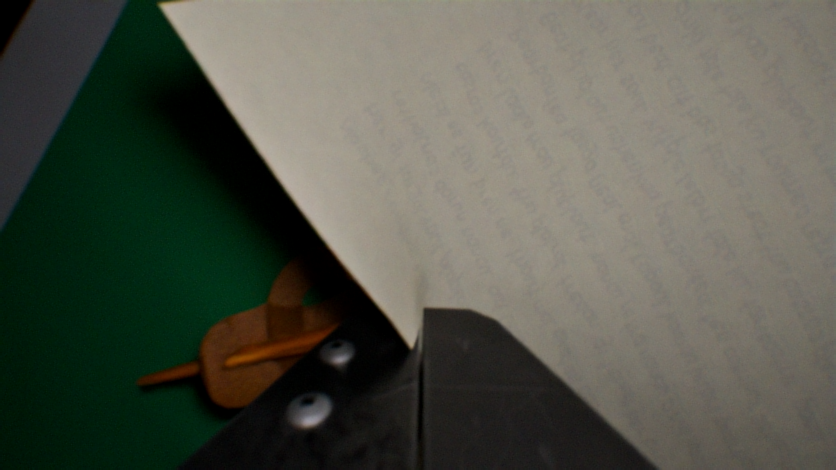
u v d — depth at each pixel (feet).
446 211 0.331
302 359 0.243
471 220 0.336
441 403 0.207
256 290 0.424
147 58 0.442
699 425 0.341
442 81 0.327
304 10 0.268
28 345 0.434
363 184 0.274
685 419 0.342
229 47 0.221
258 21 0.242
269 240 0.426
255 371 0.360
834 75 0.297
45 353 0.432
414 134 0.319
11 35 3.251
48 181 0.441
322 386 0.220
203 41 0.210
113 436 0.425
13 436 0.430
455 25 0.327
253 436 0.186
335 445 0.181
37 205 0.440
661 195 0.324
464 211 0.335
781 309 0.313
